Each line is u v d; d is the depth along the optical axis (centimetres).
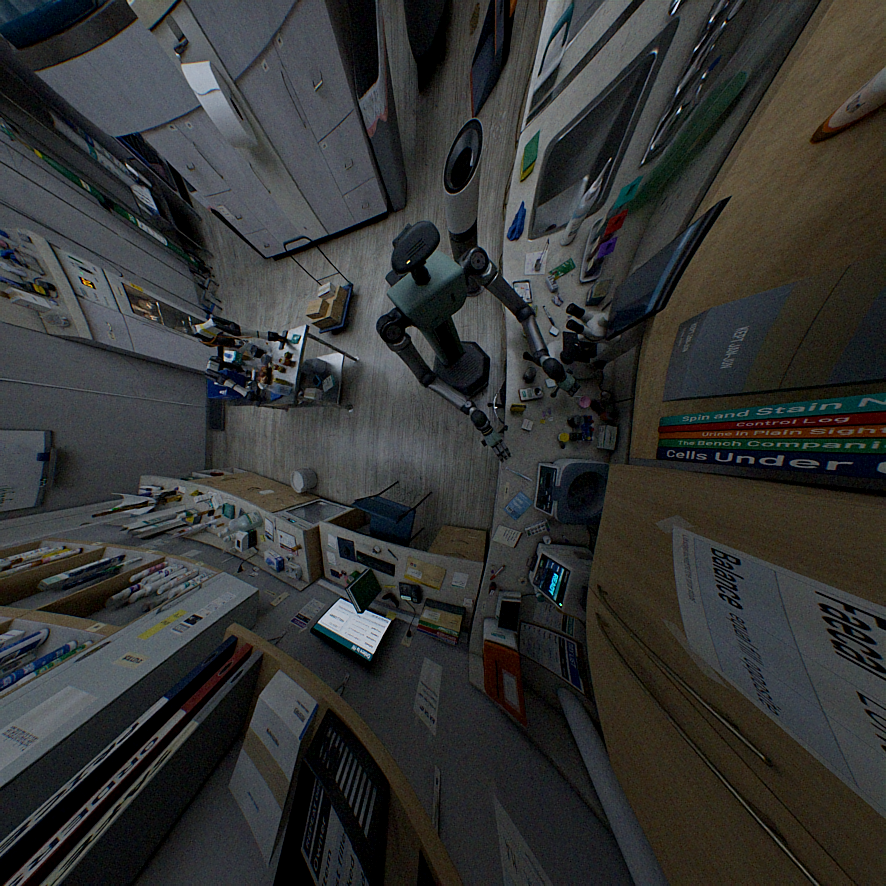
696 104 76.9
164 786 77.0
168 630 103.8
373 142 186.9
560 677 94.7
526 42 181.6
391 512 144.5
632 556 37.6
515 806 80.9
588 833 82.4
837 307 39.2
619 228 78.0
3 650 121.4
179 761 77.9
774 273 42.7
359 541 154.3
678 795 39.7
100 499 303.8
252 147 204.6
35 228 290.0
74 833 73.1
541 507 90.2
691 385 41.8
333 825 70.6
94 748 90.7
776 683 27.6
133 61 200.8
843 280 39.3
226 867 76.7
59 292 267.4
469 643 112.6
